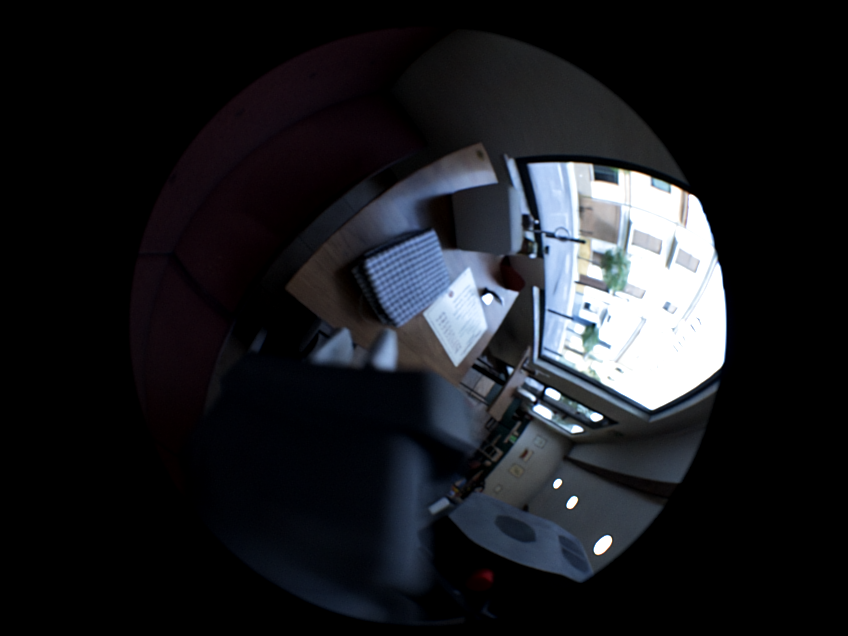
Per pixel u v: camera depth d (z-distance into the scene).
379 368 0.057
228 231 0.254
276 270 0.705
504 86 0.168
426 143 0.525
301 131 0.244
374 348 0.092
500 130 0.356
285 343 0.721
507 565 0.057
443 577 0.066
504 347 2.115
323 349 0.088
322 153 0.337
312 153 0.317
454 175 0.365
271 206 0.322
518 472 4.086
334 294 0.307
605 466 1.306
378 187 0.879
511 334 1.714
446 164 0.337
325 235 0.816
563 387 1.713
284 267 0.730
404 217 0.337
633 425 0.877
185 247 0.145
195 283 0.220
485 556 0.078
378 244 0.327
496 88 0.190
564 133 0.218
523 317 1.330
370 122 0.356
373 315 0.376
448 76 0.197
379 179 0.857
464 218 0.393
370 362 0.078
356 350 1.199
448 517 0.146
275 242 0.378
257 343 0.603
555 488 2.559
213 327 0.296
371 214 0.293
